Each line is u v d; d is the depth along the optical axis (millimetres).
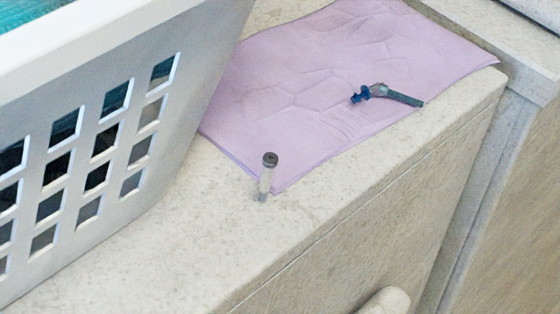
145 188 649
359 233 784
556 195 1193
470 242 1023
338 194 725
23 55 412
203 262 660
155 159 629
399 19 885
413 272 979
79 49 433
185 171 717
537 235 1244
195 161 726
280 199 712
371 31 871
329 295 812
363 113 789
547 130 971
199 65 583
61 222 585
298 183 727
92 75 494
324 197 721
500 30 906
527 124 911
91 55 441
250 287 665
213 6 545
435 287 1090
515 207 1055
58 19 432
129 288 636
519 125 916
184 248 666
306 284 753
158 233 672
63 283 631
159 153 627
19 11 588
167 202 693
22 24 582
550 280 1539
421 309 1122
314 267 746
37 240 646
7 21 579
